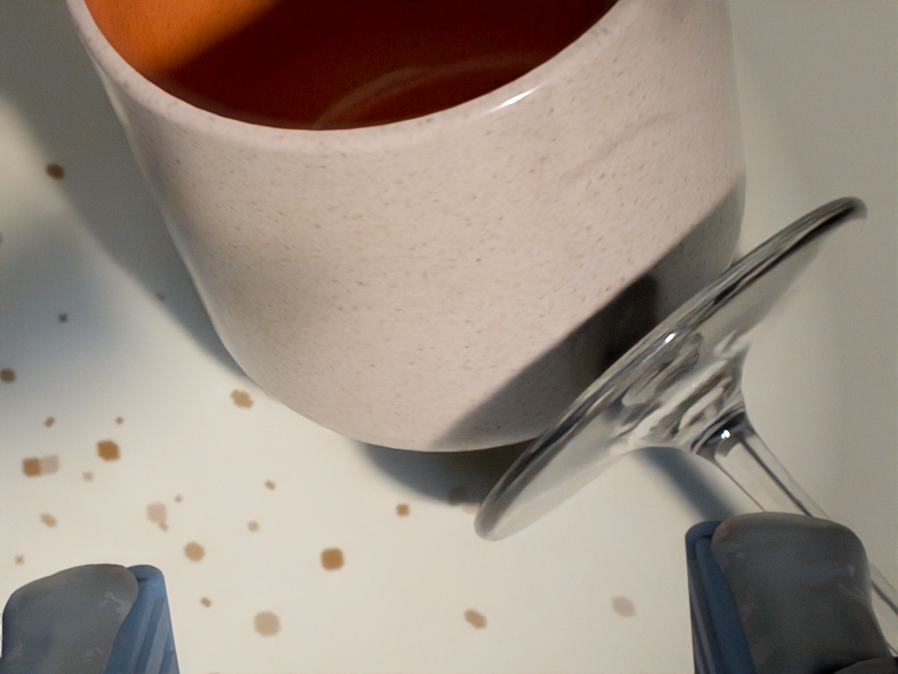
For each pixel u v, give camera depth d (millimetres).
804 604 179
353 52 375
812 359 361
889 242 365
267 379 337
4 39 383
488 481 358
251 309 317
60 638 190
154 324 368
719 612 182
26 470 362
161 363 366
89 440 364
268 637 354
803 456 357
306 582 356
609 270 304
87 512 360
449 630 353
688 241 314
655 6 275
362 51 375
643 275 310
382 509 358
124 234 372
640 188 296
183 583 357
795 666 171
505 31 371
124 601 195
